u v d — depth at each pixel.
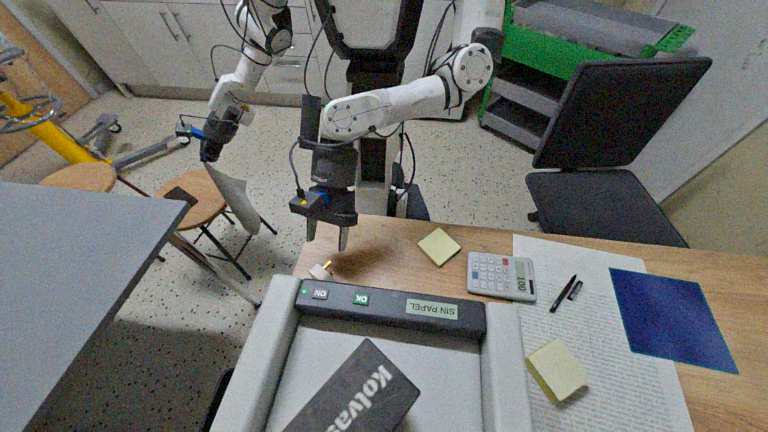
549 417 0.482
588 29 1.294
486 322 0.373
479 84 0.506
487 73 0.503
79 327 0.586
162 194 1.162
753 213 1.045
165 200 0.786
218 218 1.653
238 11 0.714
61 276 0.655
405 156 1.936
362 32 0.575
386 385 0.159
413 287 0.623
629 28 1.400
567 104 0.965
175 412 1.099
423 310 0.380
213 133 0.882
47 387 0.523
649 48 1.182
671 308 0.584
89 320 0.594
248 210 1.212
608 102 0.954
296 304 0.389
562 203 1.090
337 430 0.147
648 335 0.554
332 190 0.527
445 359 0.381
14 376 0.534
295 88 2.104
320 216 0.549
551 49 1.447
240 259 1.490
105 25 1.918
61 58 2.177
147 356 1.220
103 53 2.095
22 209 0.777
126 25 1.897
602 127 1.034
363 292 0.397
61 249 0.698
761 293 0.601
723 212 1.147
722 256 0.654
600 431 0.469
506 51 1.616
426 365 0.377
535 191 1.143
